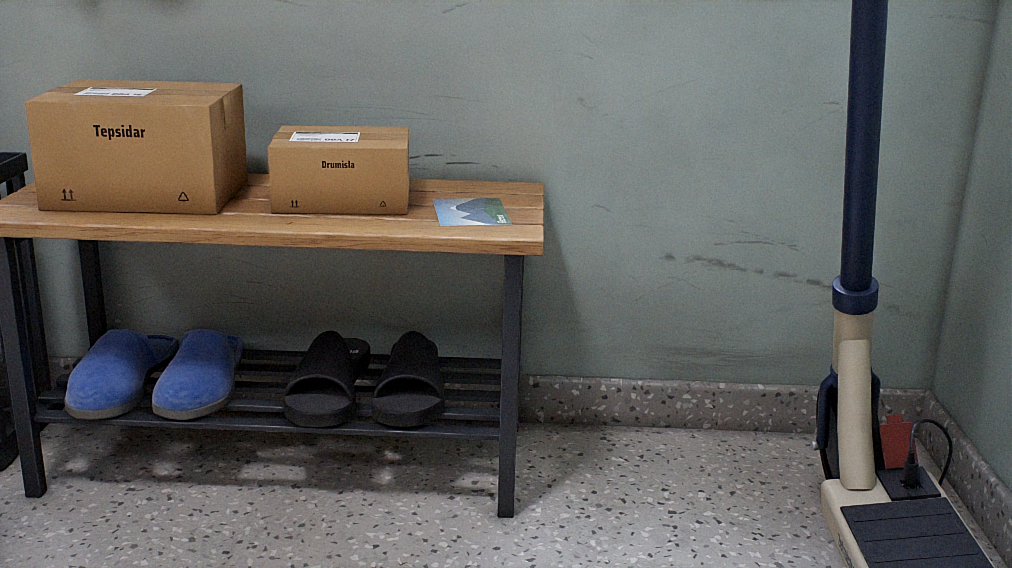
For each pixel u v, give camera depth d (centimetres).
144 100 153.2
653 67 174.0
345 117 178.8
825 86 173.9
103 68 177.6
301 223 153.2
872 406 157.2
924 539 134.3
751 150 177.9
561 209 182.6
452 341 191.6
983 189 171.2
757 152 178.0
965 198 178.3
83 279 184.7
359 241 149.4
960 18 169.5
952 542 133.0
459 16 172.5
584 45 173.2
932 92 173.5
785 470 180.6
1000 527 158.0
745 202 180.9
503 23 172.6
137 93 158.0
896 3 169.1
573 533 160.9
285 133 162.9
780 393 191.2
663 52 173.1
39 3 174.5
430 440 187.6
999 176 165.4
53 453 180.1
